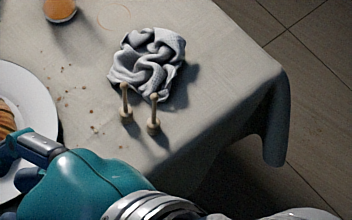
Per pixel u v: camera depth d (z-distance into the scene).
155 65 0.981
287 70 1.921
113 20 1.061
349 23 2.018
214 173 1.757
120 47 1.038
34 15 1.055
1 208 0.902
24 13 1.056
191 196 1.722
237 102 1.010
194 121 0.987
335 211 1.733
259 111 1.140
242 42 1.059
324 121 1.854
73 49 1.030
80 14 1.062
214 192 1.732
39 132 0.944
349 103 1.887
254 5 2.021
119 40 1.044
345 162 1.800
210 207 1.712
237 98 1.011
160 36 1.002
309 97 1.885
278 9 2.021
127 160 0.951
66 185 0.317
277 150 1.146
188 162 1.014
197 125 0.985
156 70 0.980
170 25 1.064
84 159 0.333
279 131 1.119
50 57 1.021
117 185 0.321
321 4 2.046
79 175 0.322
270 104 1.099
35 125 0.950
